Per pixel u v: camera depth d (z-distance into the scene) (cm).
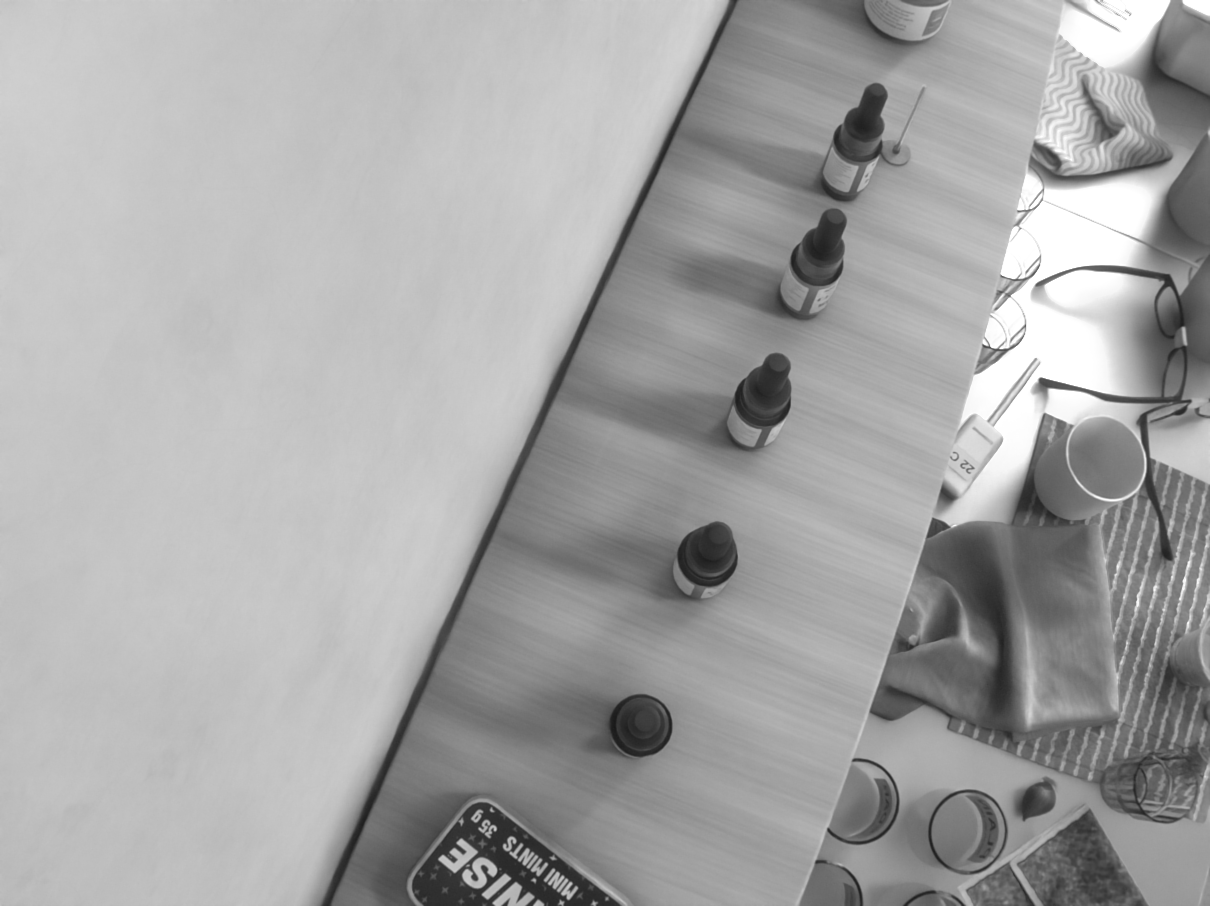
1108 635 87.9
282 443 22.6
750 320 51.6
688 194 54.0
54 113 11.7
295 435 23.2
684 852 43.6
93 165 12.9
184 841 24.8
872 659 46.2
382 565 34.0
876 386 50.5
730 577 43.9
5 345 12.5
